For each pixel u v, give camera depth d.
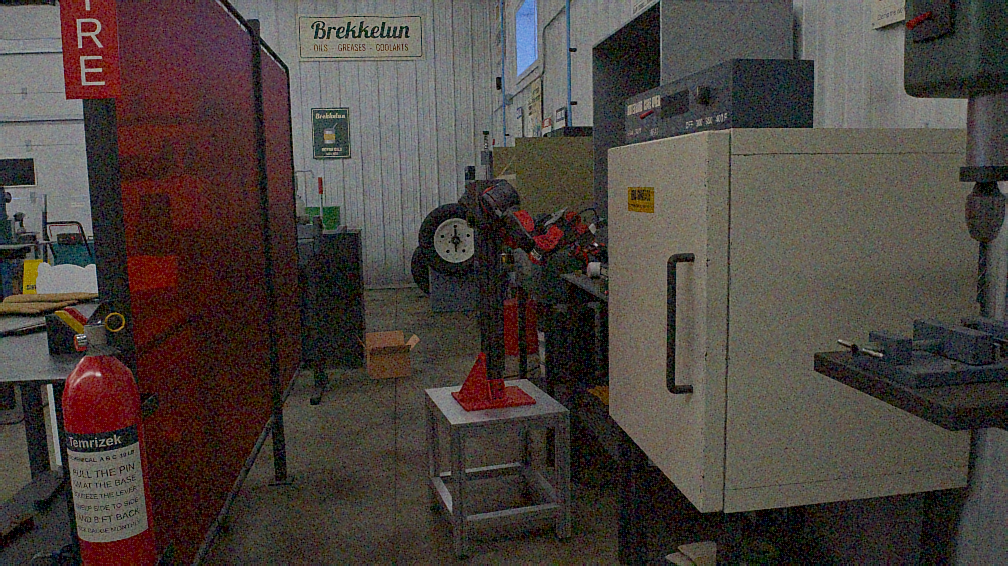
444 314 7.245
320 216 4.488
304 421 3.980
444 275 7.320
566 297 3.159
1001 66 0.869
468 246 7.113
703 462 1.486
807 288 1.469
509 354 5.444
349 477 3.188
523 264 3.599
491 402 2.558
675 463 1.634
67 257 7.761
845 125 2.037
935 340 0.983
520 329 3.903
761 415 1.490
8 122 8.332
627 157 1.888
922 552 1.644
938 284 1.509
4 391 4.202
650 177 1.722
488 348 2.591
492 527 2.689
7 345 1.772
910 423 1.541
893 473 1.552
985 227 0.957
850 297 1.484
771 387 1.485
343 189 9.012
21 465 3.360
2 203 5.749
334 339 5.080
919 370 0.921
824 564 2.031
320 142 8.902
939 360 0.968
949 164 1.479
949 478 1.572
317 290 4.508
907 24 0.927
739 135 1.410
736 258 1.440
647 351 1.796
